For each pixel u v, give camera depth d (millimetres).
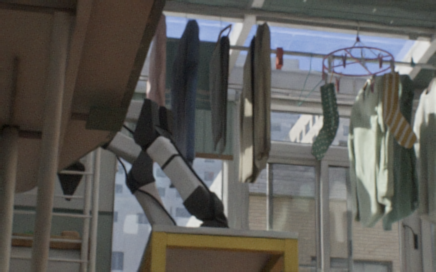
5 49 1397
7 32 1351
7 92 1527
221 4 5897
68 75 1414
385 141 5453
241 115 5387
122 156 3259
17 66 1424
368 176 5626
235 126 6525
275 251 2465
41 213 1303
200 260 2668
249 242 2460
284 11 5959
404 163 5551
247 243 2458
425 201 5703
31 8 1263
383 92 5258
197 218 2665
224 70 5216
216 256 2630
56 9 1268
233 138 6418
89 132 1666
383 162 5432
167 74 5579
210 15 5912
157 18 1322
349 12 5967
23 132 1640
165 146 2808
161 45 4940
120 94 1527
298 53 5763
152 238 2432
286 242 2470
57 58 1273
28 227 3493
